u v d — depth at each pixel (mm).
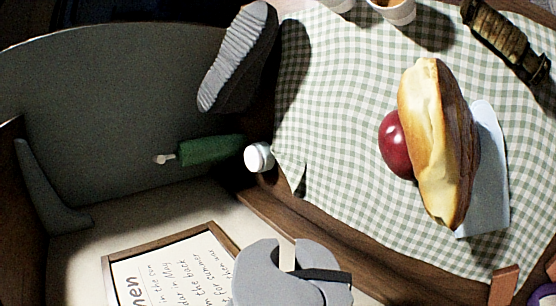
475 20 113
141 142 413
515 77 111
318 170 379
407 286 250
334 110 329
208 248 336
